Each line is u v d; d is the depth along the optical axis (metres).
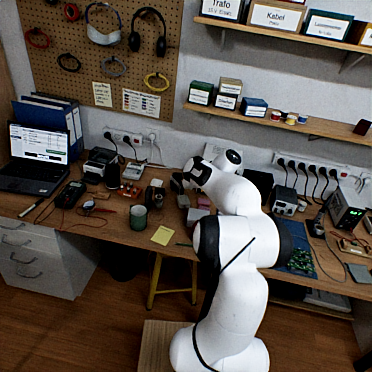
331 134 1.141
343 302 1.668
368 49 0.940
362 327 1.660
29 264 1.415
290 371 1.485
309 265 1.117
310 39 0.951
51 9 1.198
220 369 0.606
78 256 1.509
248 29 0.965
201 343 0.589
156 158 1.607
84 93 1.413
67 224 1.138
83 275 1.641
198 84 1.157
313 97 1.252
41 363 1.349
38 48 1.312
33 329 1.469
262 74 1.230
